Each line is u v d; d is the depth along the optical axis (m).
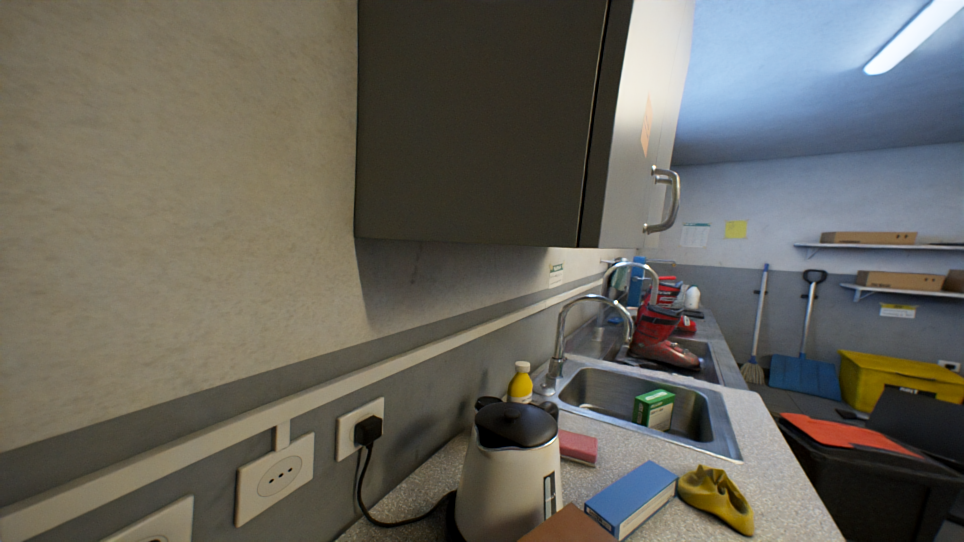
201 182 0.310
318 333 0.434
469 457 0.482
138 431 0.301
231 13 0.318
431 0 0.368
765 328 3.069
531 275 1.037
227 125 0.322
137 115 0.274
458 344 0.700
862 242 2.539
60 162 0.246
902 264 2.664
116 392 0.285
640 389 1.110
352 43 0.421
